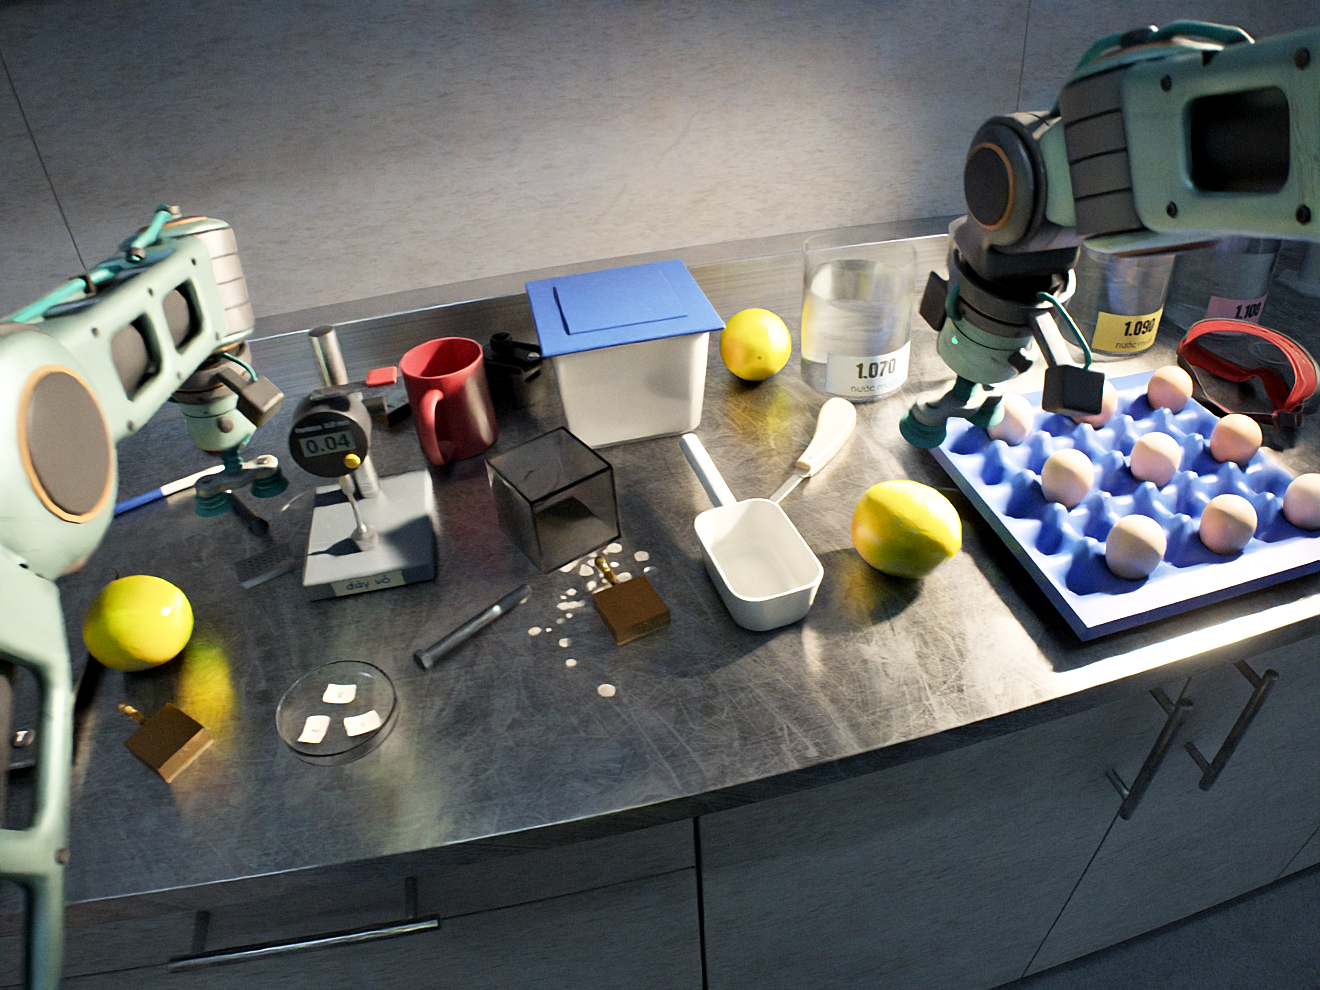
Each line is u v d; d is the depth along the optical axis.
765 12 0.915
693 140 0.986
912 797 0.689
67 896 0.488
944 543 0.639
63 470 0.284
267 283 0.970
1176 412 0.812
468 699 0.613
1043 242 0.403
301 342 0.955
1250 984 1.155
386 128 0.902
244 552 0.761
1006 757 0.688
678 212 1.035
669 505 0.780
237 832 0.527
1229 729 0.776
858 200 1.074
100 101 0.812
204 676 0.640
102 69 0.795
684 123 0.972
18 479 0.263
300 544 0.766
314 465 0.656
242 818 0.536
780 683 0.608
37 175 0.836
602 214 1.016
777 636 0.645
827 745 0.562
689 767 0.556
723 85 0.955
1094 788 0.770
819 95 0.984
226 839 0.523
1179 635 0.609
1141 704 0.696
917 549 0.637
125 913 0.500
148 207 0.887
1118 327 0.913
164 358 0.413
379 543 0.727
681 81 0.943
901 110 1.014
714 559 0.653
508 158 0.953
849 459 0.818
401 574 0.705
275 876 0.505
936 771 0.673
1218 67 0.251
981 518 0.736
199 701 0.619
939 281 0.507
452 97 0.900
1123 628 0.600
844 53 0.960
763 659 0.628
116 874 0.501
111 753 0.580
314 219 0.941
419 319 0.973
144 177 0.867
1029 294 0.442
